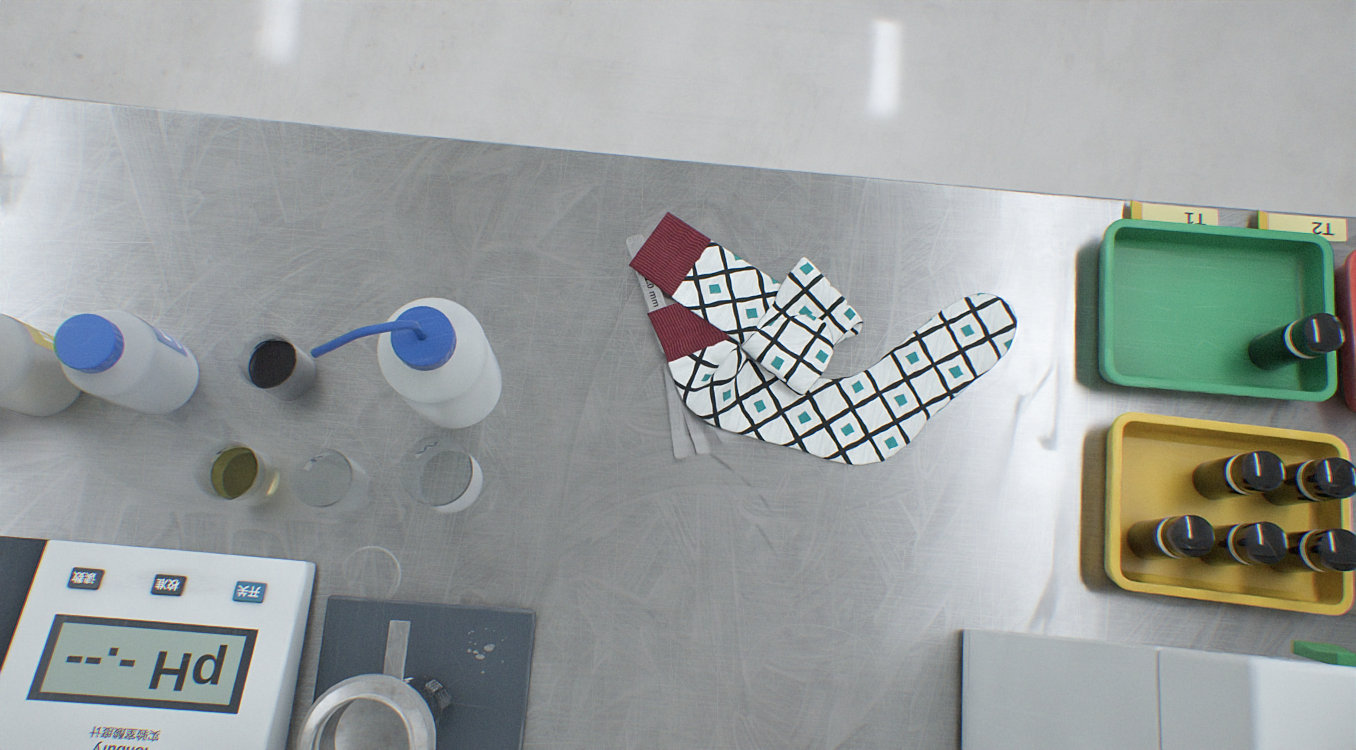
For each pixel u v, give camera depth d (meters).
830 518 0.859
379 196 0.890
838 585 0.850
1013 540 0.863
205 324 0.864
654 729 0.823
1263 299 0.906
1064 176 1.838
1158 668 0.552
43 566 0.791
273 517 0.839
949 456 0.873
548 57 1.834
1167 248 0.909
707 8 1.864
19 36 1.794
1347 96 1.887
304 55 1.813
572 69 1.832
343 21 1.827
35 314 0.859
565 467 0.856
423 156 0.899
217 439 0.848
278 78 1.803
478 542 0.842
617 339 0.878
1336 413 0.895
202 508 0.838
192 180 0.885
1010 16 1.888
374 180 0.893
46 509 0.832
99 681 0.761
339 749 0.657
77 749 0.744
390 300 0.875
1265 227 0.917
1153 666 0.554
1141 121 1.862
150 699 0.759
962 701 0.830
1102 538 0.866
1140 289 0.902
